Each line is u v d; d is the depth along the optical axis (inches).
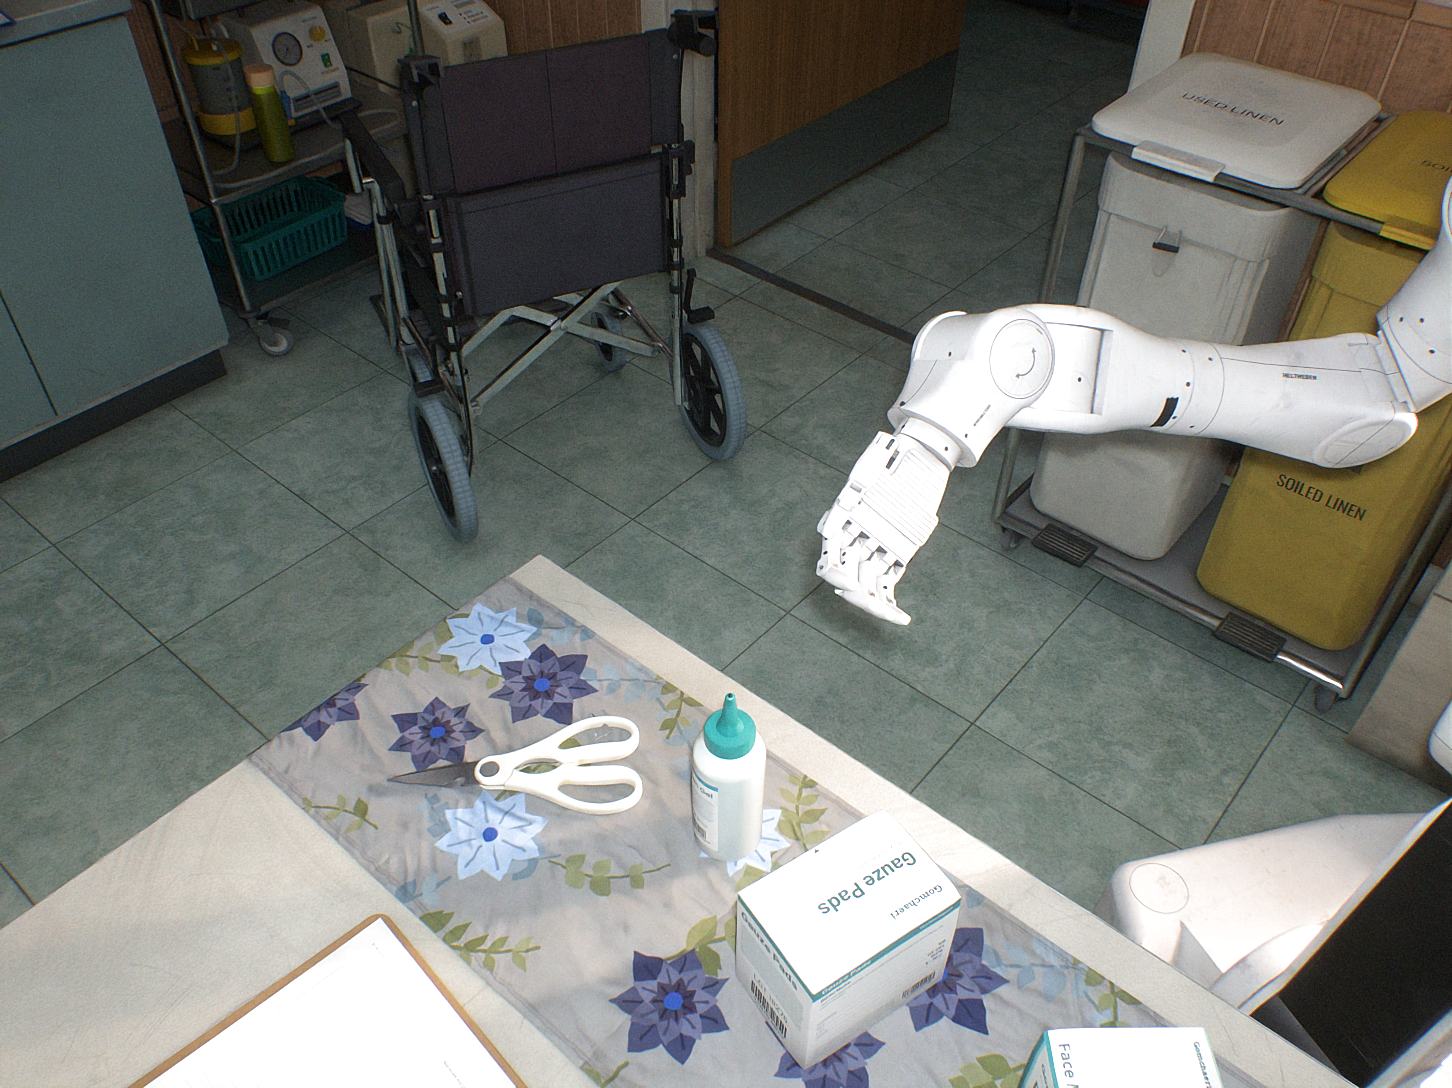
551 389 106.45
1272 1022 46.06
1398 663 69.19
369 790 38.32
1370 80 71.47
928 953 31.80
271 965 33.88
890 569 35.76
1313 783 75.47
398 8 113.97
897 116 139.05
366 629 84.47
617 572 89.06
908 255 125.14
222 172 100.89
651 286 119.88
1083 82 160.75
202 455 98.90
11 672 81.13
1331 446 40.25
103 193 89.20
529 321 114.80
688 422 100.53
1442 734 38.91
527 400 105.17
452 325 80.82
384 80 116.09
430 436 89.00
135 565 89.05
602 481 96.96
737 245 126.34
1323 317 65.80
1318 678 76.34
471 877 36.01
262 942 34.40
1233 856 54.24
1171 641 84.47
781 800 38.21
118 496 94.91
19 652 82.49
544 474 97.56
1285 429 39.32
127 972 33.68
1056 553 81.63
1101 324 36.26
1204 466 80.05
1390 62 70.35
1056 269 73.67
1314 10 71.49
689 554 90.62
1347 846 54.70
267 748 39.38
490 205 76.12
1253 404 38.50
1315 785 75.36
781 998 30.96
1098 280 73.86
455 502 84.22
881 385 107.48
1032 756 76.81
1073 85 159.93
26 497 94.70
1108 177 70.04
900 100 137.96
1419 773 75.38
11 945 34.25
